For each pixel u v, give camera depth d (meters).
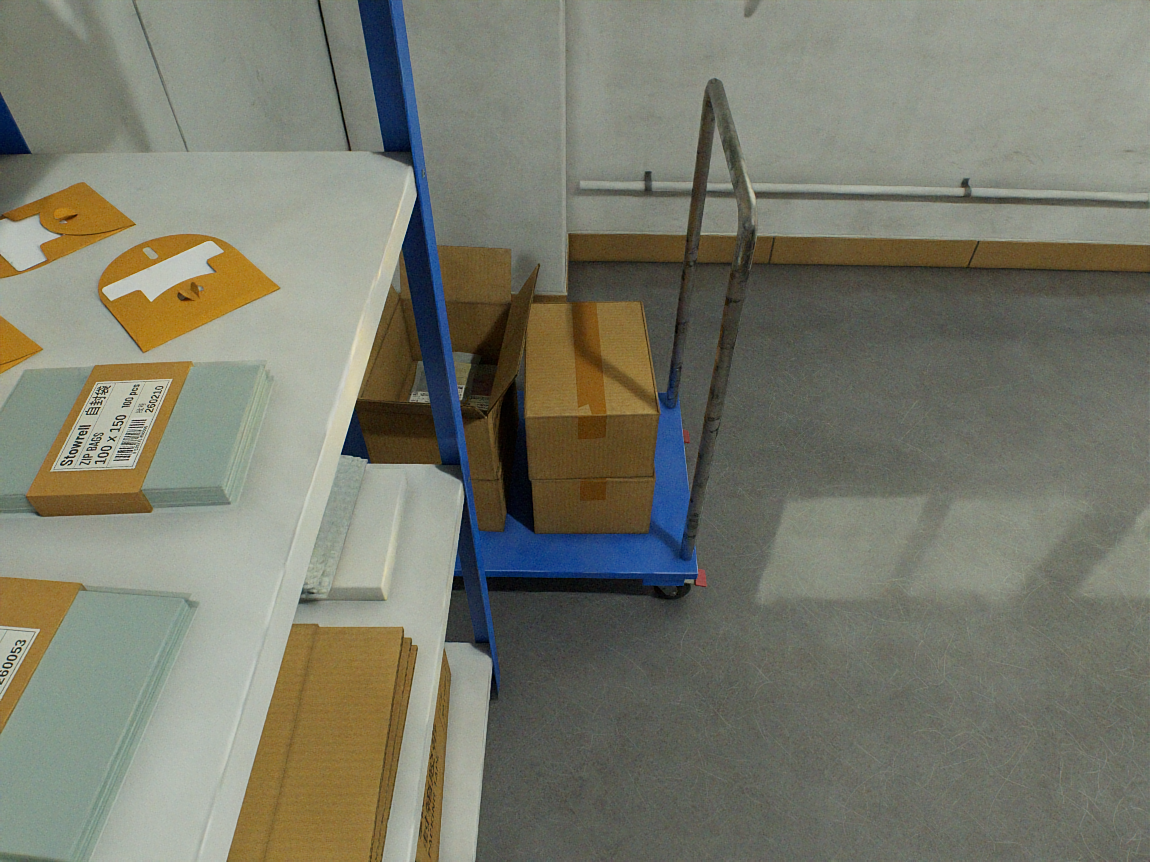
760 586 1.594
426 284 0.797
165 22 0.993
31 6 0.743
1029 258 2.332
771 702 1.424
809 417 1.925
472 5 1.568
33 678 0.336
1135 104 1.984
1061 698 1.425
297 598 0.406
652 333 2.143
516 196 1.888
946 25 1.856
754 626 1.531
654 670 1.467
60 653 0.344
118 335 0.513
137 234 0.597
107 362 0.495
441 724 1.180
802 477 1.793
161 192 0.640
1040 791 1.310
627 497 1.403
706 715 1.407
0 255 0.577
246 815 0.671
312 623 0.844
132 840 0.301
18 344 0.503
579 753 1.359
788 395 1.978
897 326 2.170
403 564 0.897
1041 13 1.828
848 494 1.759
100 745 0.316
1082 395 1.984
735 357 2.077
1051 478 1.792
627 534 1.487
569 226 2.291
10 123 0.671
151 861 0.296
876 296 2.264
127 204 0.627
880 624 1.533
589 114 2.040
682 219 2.268
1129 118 2.012
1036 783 1.320
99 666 0.340
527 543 1.472
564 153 1.956
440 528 0.933
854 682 1.450
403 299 1.466
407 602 0.863
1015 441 1.872
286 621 0.390
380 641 0.787
